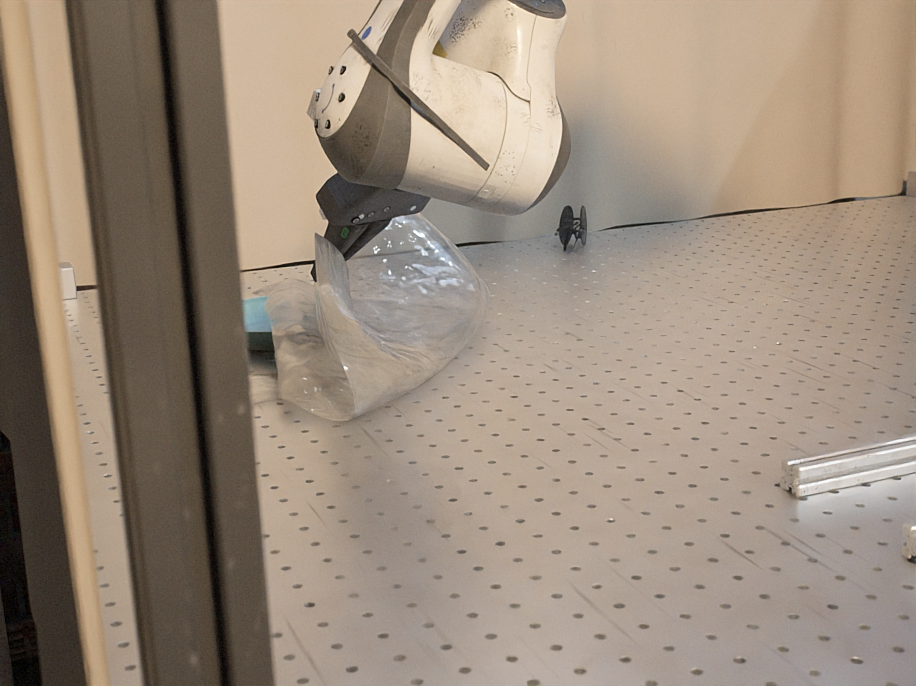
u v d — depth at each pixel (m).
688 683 0.603
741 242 1.592
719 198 1.785
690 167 1.737
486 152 0.865
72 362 1.172
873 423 0.940
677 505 0.808
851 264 1.451
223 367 0.393
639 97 1.691
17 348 0.462
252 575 0.414
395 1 0.832
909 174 1.866
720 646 0.635
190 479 0.407
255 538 0.411
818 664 0.615
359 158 0.844
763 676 0.607
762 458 0.880
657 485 0.839
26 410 0.465
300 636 0.660
